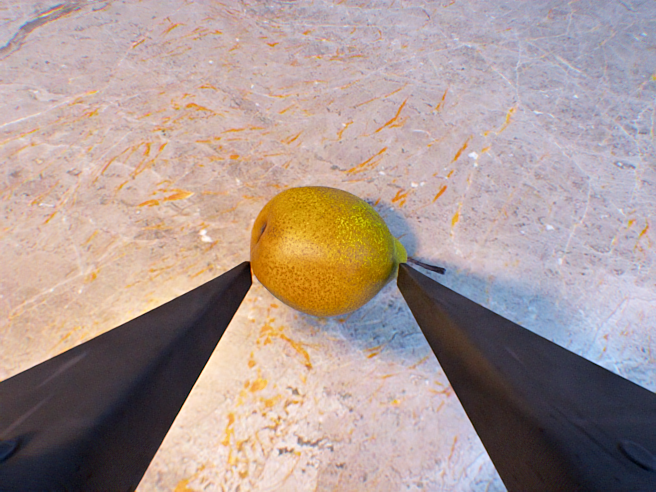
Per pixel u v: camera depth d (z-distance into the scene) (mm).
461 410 156
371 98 216
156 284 166
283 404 152
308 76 219
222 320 97
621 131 222
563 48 246
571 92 231
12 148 187
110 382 53
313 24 236
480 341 68
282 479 142
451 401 157
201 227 178
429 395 157
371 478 144
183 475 140
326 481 143
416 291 108
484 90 226
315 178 193
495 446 56
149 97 205
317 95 214
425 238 185
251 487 140
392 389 157
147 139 194
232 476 141
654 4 276
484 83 228
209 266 171
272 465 143
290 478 142
